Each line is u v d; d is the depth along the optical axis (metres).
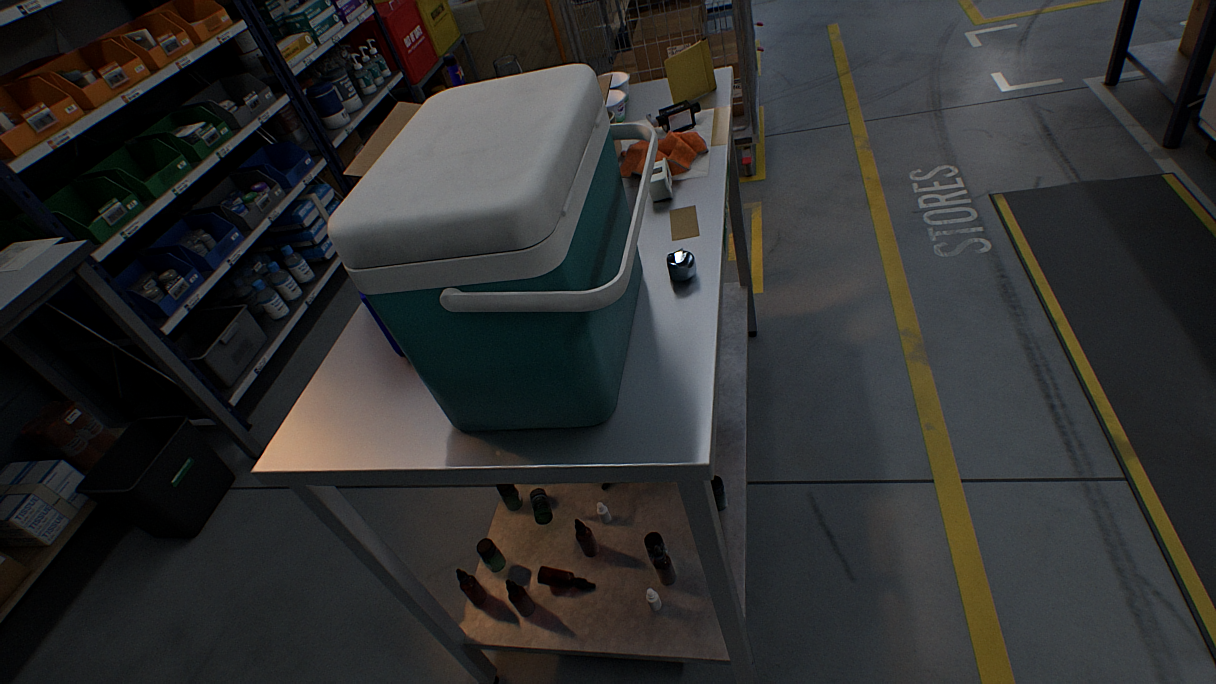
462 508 1.932
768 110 3.335
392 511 1.988
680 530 1.450
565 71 0.862
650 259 1.095
